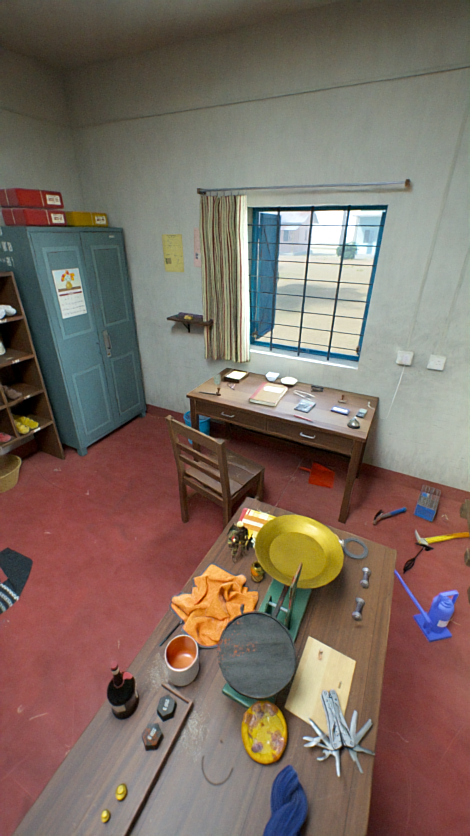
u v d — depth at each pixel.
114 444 3.331
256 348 3.029
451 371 2.318
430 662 1.675
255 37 2.055
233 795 0.671
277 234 2.540
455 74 1.747
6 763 1.345
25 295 2.547
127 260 3.161
